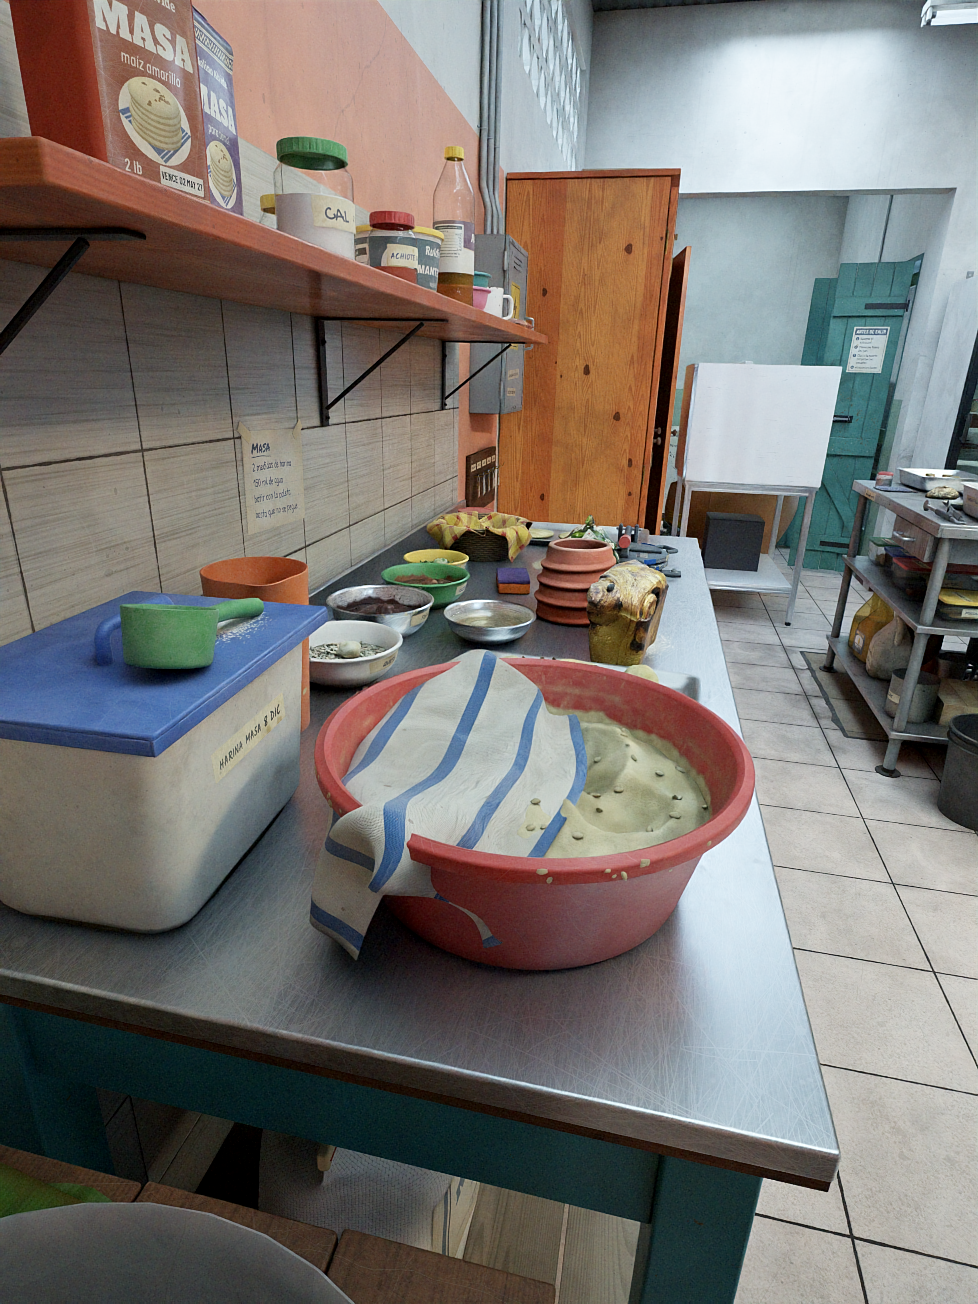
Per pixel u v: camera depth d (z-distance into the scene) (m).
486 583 1.617
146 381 0.846
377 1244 0.457
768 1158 0.449
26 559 0.706
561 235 2.501
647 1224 0.568
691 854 0.502
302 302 0.970
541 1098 0.473
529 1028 0.516
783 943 0.601
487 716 0.727
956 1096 1.419
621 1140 0.473
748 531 4.312
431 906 0.547
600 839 0.592
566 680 0.809
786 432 3.786
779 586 4.084
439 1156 0.575
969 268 4.179
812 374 3.672
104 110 0.532
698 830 0.513
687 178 4.324
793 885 2.003
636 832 0.623
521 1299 0.432
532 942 0.537
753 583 4.125
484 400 2.284
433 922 0.559
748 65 4.081
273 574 0.929
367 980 0.553
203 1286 0.132
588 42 4.073
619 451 2.703
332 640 1.146
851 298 4.736
